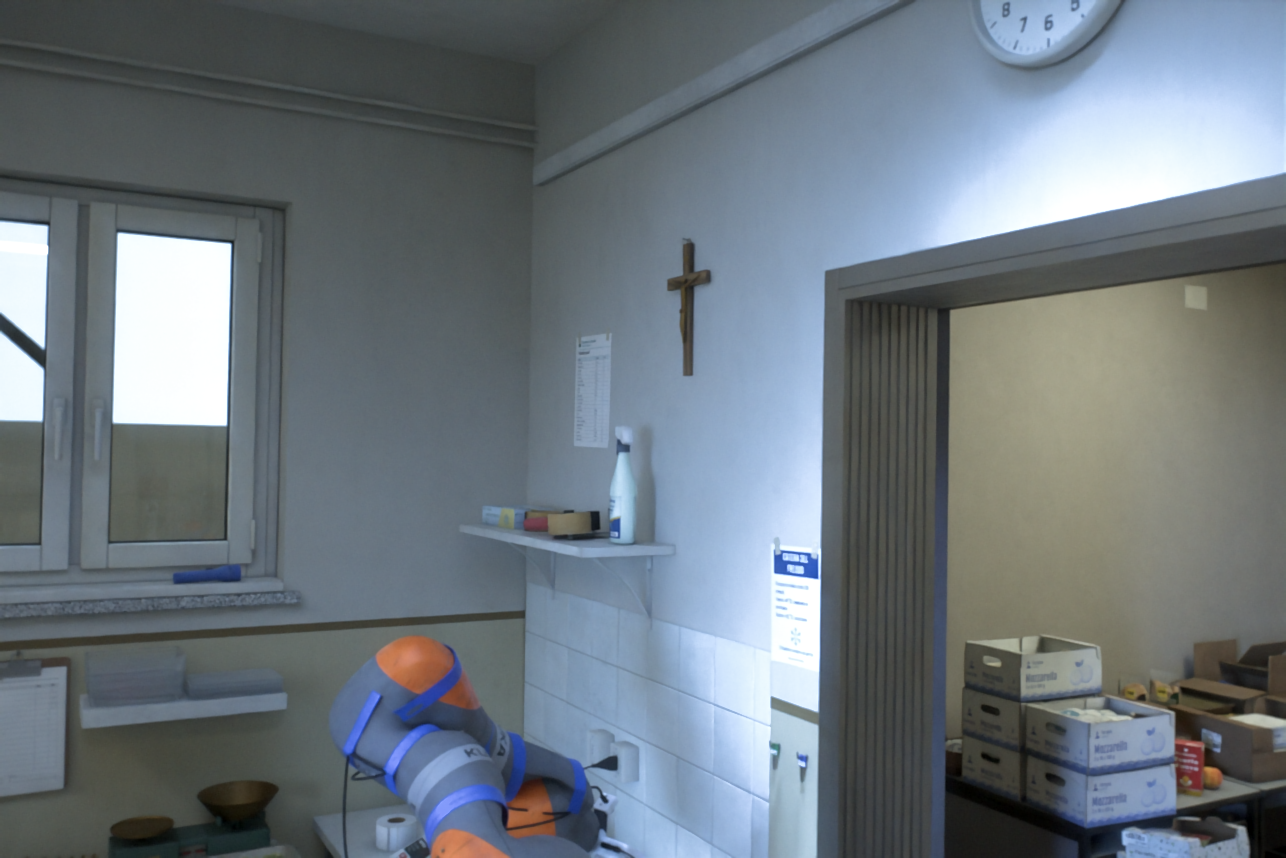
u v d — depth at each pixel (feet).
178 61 9.416
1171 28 4.802
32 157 8.887
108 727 9.113
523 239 10.918
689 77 8.371
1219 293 16.165
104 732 9.099
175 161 9.397
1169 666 15.553
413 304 10.379
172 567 9.646
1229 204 4.527
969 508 13.750
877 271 6.415
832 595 6.703
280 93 9.817
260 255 9.925
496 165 10.789
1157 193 4.843
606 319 9.491
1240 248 4.869
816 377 6.923
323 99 9.997
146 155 9.289
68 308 9.213
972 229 5.797
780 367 7.260
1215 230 4.582
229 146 9.607
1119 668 15.052
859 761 6.697
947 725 13.543
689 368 8.204
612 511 8.361
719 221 7.953
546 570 10.465
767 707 7.297
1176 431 15.672
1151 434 15.413
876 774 6.759
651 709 8.648
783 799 7.118
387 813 9.888
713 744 7.870
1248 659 16.115
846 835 6.644
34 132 8.895
